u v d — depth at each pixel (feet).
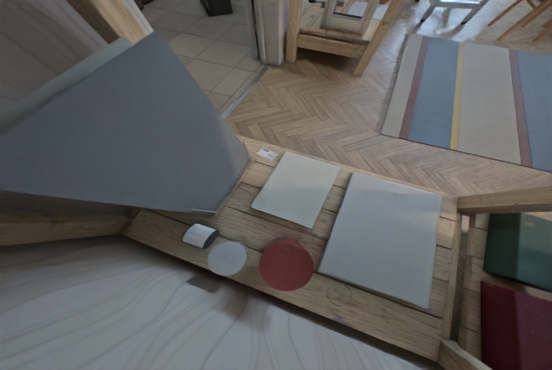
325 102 3.308
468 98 3.313
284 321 1.284
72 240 1.410
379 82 3.534
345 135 2.986
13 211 1.161
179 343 0.817
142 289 1.106
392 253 1.526
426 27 4.362
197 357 0.778
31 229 1.034
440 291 1.461
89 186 0.710
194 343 0.844
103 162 0.718
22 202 1.179
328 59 3.844
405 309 1.411
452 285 1.533
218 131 1.270
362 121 3.113
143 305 0.976
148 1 4.861
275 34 3.111
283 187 1.801
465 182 2.621
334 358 1.071
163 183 1.029
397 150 2.858
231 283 1.601
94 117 0.635
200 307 1.122
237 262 1.368
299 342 1.109
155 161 0.924
